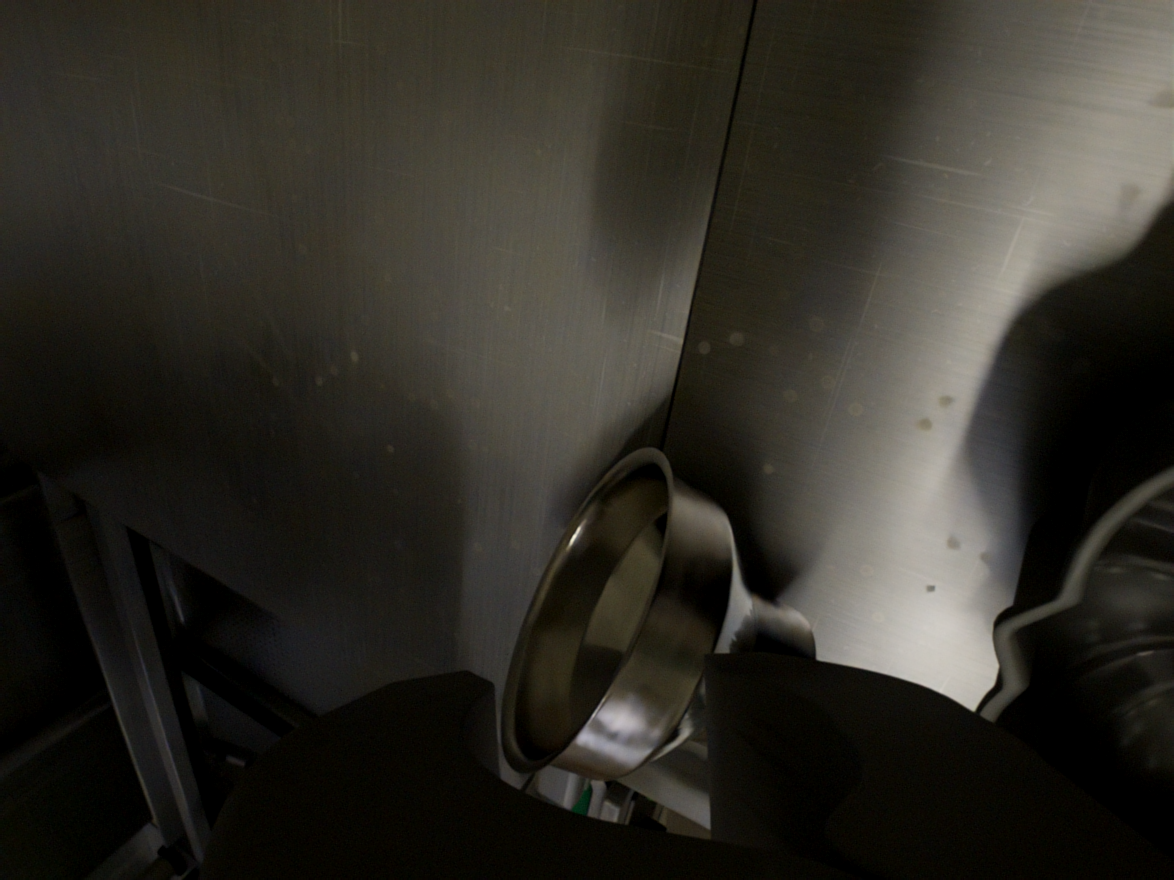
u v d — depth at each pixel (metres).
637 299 0.295
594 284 0.302
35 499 0.674
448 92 0.297
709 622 0.231
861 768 0.064
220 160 0.377
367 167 0.333
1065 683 0.259
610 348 0.311
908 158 0.229
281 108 0.343
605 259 0.295
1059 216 0.216
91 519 0.642
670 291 0.287
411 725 0.080
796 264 0.260
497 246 0.317
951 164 0.224
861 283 0.252
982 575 0.273
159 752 0.854
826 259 0.254
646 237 0.283
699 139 0.258
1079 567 0.165
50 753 0.775
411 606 0.455
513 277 0.319
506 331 0.333
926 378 0.254
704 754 0.385
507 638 0.423
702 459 0.311
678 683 0.226
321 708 0.791
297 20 0.318
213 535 0.541
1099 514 0.160
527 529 0.378
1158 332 0.215
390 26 0.297
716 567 0.241
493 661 0.438
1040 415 0.241
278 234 0.378
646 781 0.383
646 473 0.307
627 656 0.214
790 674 0.096
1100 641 0.252
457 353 0.352
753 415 0.292
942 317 0.244
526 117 0.286
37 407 0.604
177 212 0.410
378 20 0.299
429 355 0.361
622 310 0.300
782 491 0.299
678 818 1.775
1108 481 0.182
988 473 0.257
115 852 0.971
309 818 0.058
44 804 0.787
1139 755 0.261
